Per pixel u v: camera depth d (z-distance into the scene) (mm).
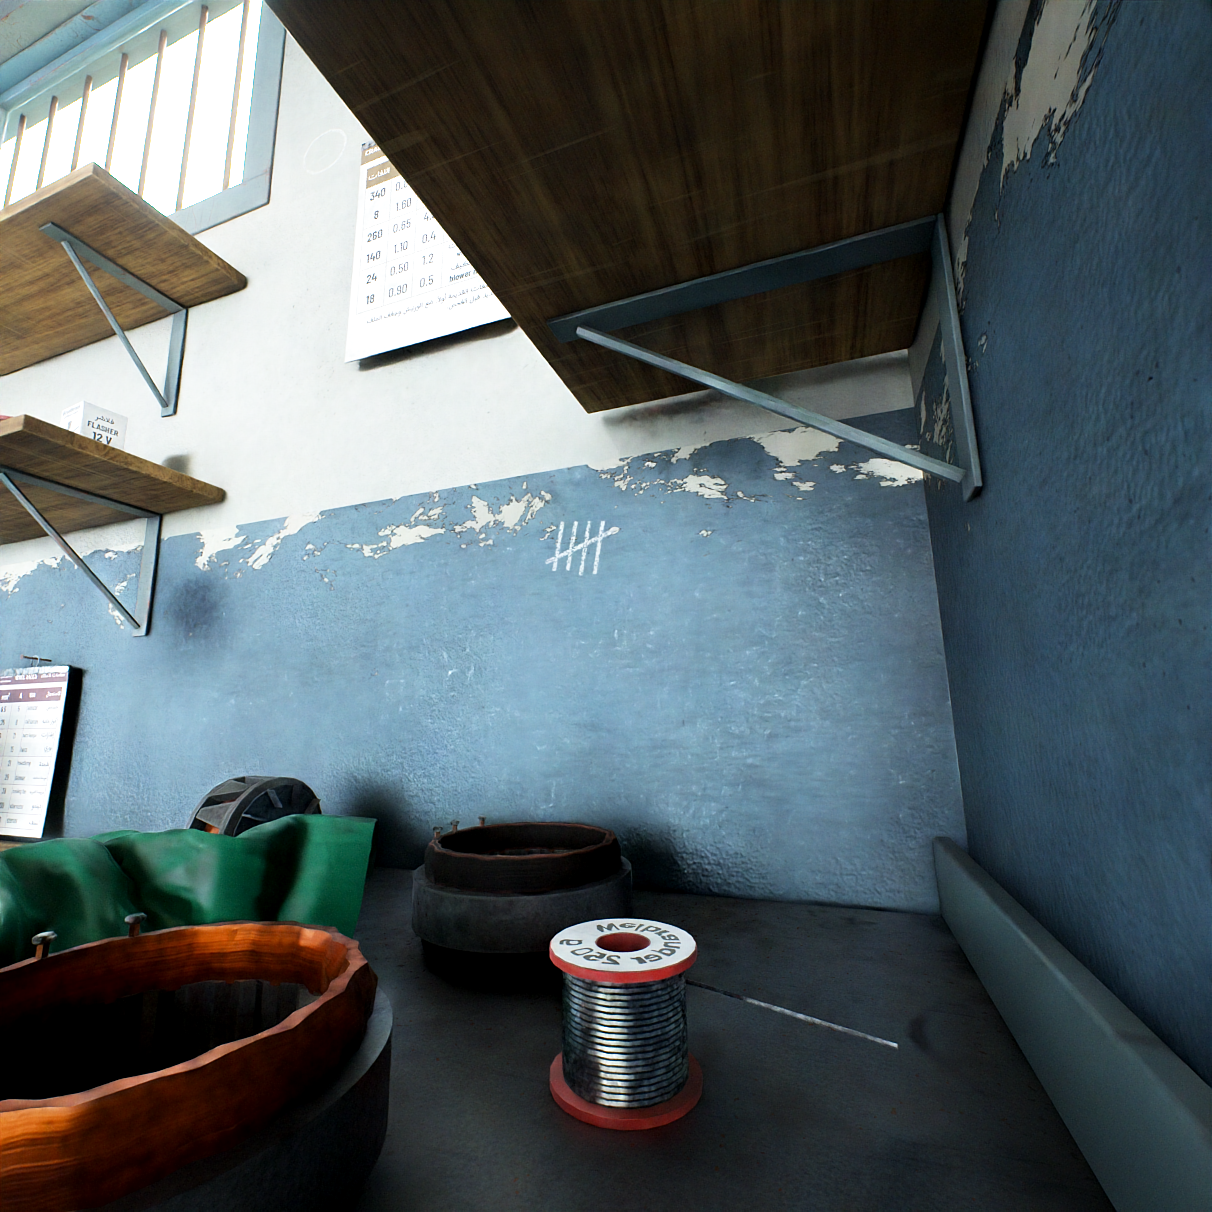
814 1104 201
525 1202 161
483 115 270
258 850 306
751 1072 219
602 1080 197
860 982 292
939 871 379
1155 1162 131
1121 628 177
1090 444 186
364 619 625
